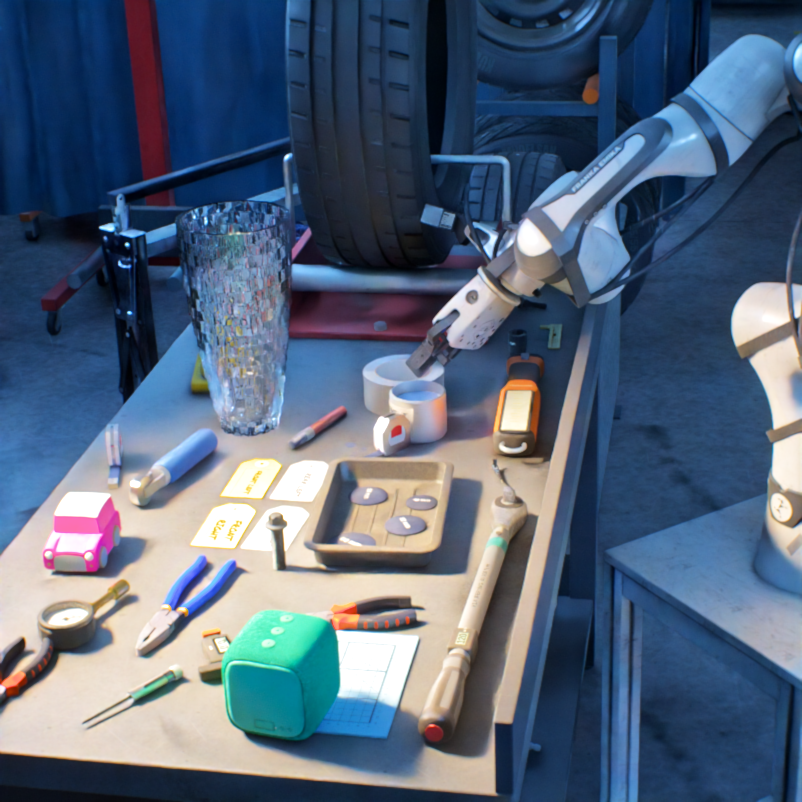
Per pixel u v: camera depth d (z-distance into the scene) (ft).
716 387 14.617
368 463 6.756
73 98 18.164
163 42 17.678
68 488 6.848
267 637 5.107
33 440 14.157
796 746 6.491
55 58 17.904
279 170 17.963
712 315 16.233
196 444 6.959
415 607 5.864
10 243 19.247
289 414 7.450
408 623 5.748
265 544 6.328
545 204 6.859
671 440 13.656
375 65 7.245
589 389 7.464
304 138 7.439
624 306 14.563
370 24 7.223
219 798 5.077
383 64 7.257
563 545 6.339
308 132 7.418
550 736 9.005
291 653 5.024
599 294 6.998
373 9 7.220
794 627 6.706
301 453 7.069
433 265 8.284
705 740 9.836
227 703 5.137
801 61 6.395
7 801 5.378
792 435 6.748
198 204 18.242
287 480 6.827
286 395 7.649
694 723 9.998
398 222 7.692
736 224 18.827
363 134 7.383
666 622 7.075
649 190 14.903
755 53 6.671
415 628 5.735
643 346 15.565
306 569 6.146
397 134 7.347
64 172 18.405
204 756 5.099
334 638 5.191
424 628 5.733
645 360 15.249
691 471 13.117
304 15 7.285
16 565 6.262
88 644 5.724
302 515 6.536
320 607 5.890
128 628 5.810
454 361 7.947
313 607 5.892
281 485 6.787
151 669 5.562
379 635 5.685
